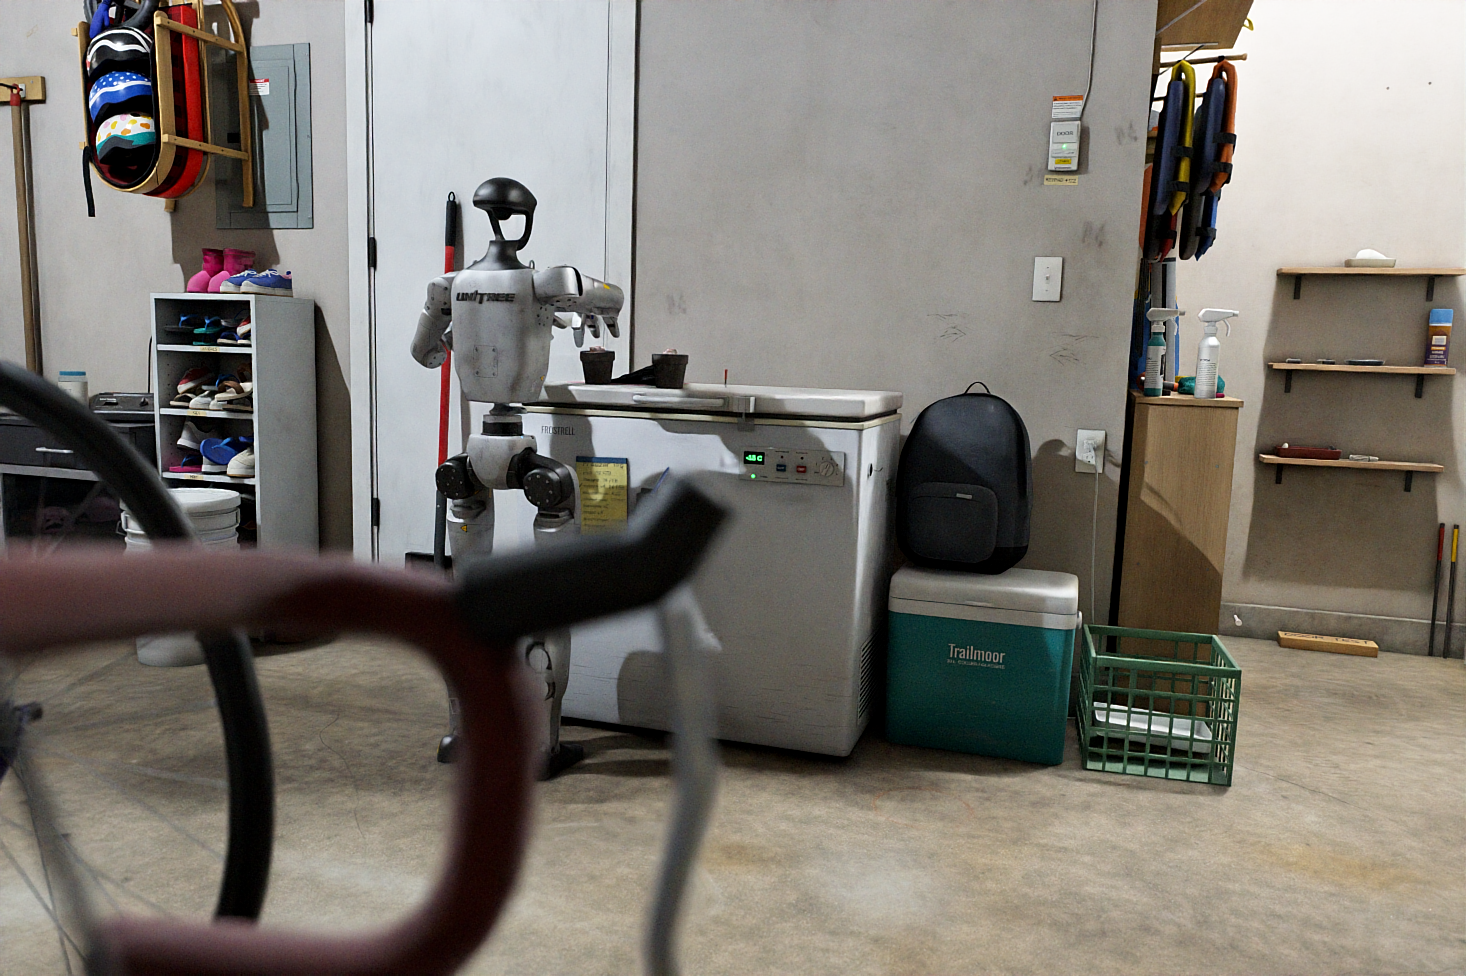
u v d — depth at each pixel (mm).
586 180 3295
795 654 2608
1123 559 2981
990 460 2736
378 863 2055
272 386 3462
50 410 857
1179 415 2894
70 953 1728
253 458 3487
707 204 3188
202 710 2856
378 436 3630
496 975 1704
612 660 2761
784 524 2579
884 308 3065
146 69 3475
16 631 238
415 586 348
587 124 3273
